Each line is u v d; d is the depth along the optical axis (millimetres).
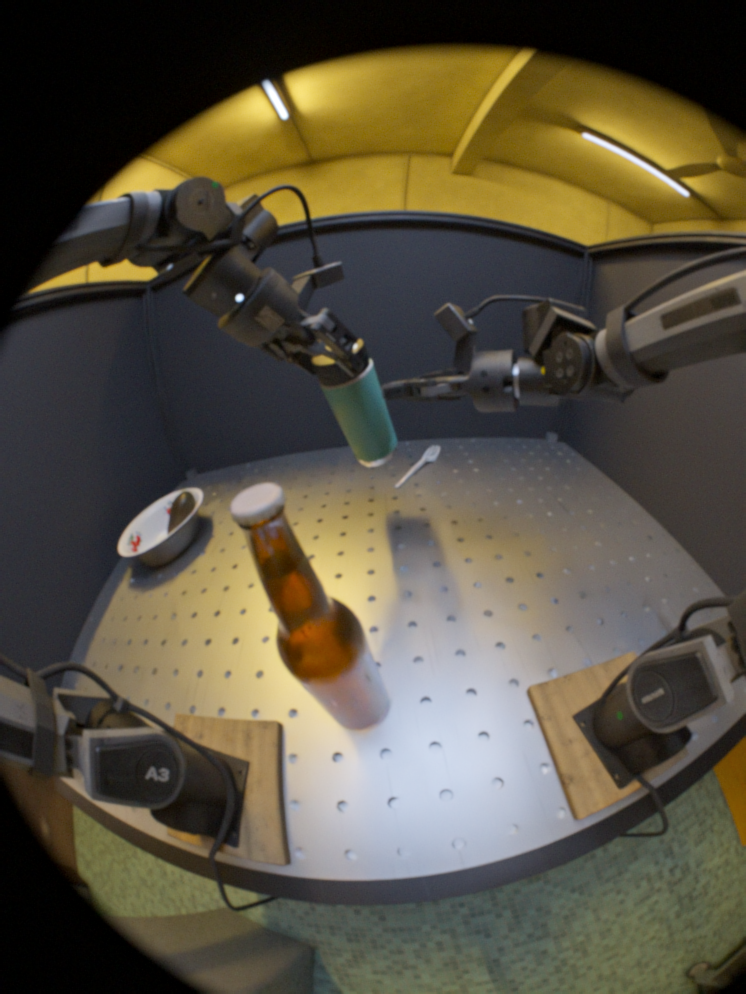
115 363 259
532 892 467
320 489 607
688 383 413
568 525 548
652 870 441
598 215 1465
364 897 125
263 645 316
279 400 651
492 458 765
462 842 185
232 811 137
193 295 106
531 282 571
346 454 756
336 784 210
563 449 873
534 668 324
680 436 476
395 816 194
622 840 569
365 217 356
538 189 1279
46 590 146
